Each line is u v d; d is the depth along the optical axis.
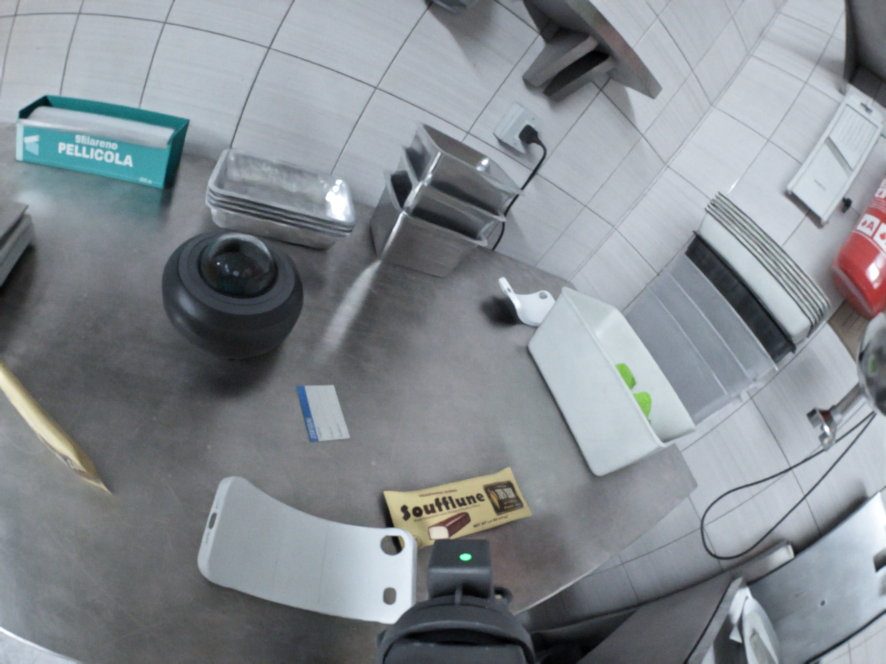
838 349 0.419
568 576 0.314
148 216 0.341
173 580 0.142
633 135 0.747
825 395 0.428
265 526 0.199
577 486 0.433
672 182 0.824
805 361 0.486
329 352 0.380
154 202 0.361
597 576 0.758
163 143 0.339
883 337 0.192
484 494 0.330
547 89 0.602
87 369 0.194
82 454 0.125
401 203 0.517
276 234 0.443
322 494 0.263
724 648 0.240
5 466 0.088
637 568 0.678
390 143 0.624
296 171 0.504
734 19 0.496
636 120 0.714
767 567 0.375
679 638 0.321
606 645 0.454
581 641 0.674
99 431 0.174
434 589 0.139
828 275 0.455
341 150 0.603
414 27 0.470
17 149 0.197
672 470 0.607
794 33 0.426
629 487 0.491
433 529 0.276
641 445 0.404
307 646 0.159
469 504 0.312
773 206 0.579
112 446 0.175
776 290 0.428
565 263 1.032
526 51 0.546
